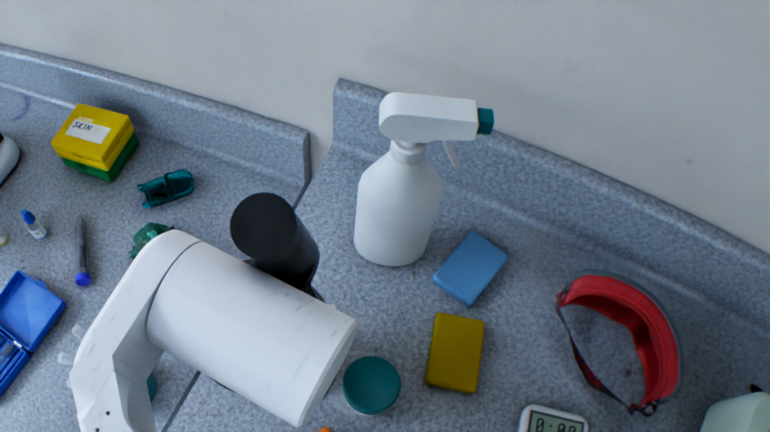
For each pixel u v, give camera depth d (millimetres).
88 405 303
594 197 545
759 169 397
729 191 440
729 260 481
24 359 832
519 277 615
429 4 494
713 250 487
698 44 353
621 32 394
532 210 623
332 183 712
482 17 472
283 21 620
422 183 520
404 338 620
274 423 616
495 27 473
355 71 629
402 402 594
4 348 827
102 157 870
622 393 540
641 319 544
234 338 297
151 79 866
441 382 580
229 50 714
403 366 609
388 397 563
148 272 316
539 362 575
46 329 839
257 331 293
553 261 612
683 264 532
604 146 506
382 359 577
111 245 890
